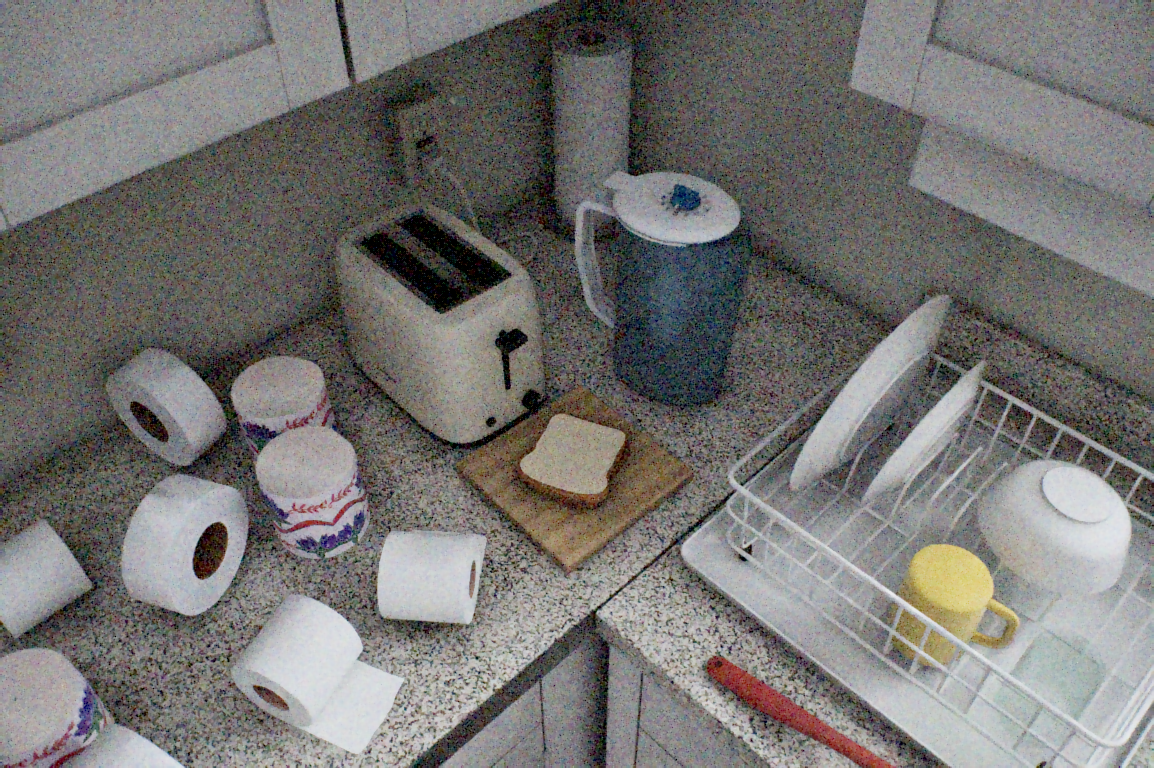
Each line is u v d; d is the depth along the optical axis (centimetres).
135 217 110.9
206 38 73.4
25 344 109.1
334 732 93.4
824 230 136.0
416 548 98.1
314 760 91.5
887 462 96.1
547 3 95.2
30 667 87.0
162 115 73.3
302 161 123.3
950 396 95.3
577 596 104.4
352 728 93.7
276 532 110.7
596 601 103.9
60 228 105.2
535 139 151.9
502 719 105.7
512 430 119.5
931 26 75.3
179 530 94.5
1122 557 93.0
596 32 133.7
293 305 134.3
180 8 70.8
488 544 109.3
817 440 95.6
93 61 68.4
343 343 133.5
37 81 66.4
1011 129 74.5
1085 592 93.1
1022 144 74.5
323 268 134.8
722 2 129.0
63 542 99.3
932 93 77.9
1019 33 71.1
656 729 112.3
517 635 101.0
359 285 114.7
